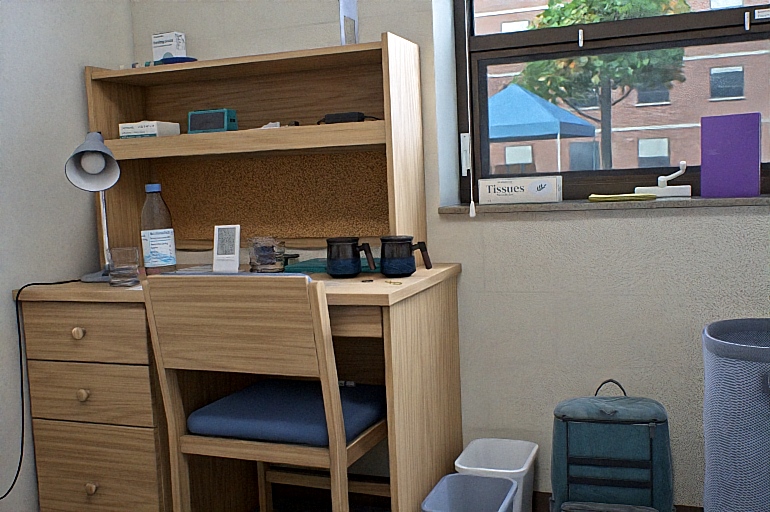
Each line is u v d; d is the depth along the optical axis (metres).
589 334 2.229
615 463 2.009
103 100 2.458
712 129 2.115
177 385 1.981
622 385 2.212
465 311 2.348
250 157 2.530
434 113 2.317
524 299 2.283
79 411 2.142
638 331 2.182
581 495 2.045
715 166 2.120
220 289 1.806
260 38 2.487
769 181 2.223
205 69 2.314
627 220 2.161
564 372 2.265
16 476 2.111
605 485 2.020
